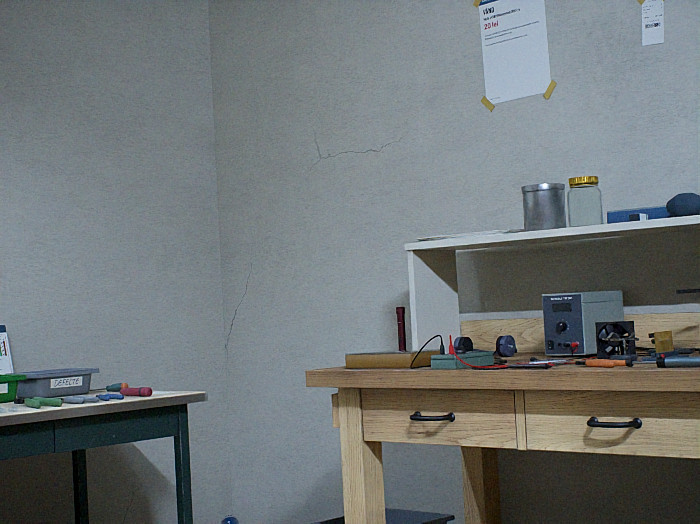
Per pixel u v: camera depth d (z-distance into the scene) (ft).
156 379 12.424
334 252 11.954
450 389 8.541
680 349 8.798
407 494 11.326
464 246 9.980
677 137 9.373
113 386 10.999
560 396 7.905
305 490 12.273
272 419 12.603
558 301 9.193
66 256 11.727
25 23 11.555
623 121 9.700
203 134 13.089
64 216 11.739
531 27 10.296
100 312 11.974
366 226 11.653
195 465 12.725
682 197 8.481
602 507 9.871
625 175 9.692
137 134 12.442
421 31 11.150
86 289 11.871
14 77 11.431
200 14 13.164
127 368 12.169
